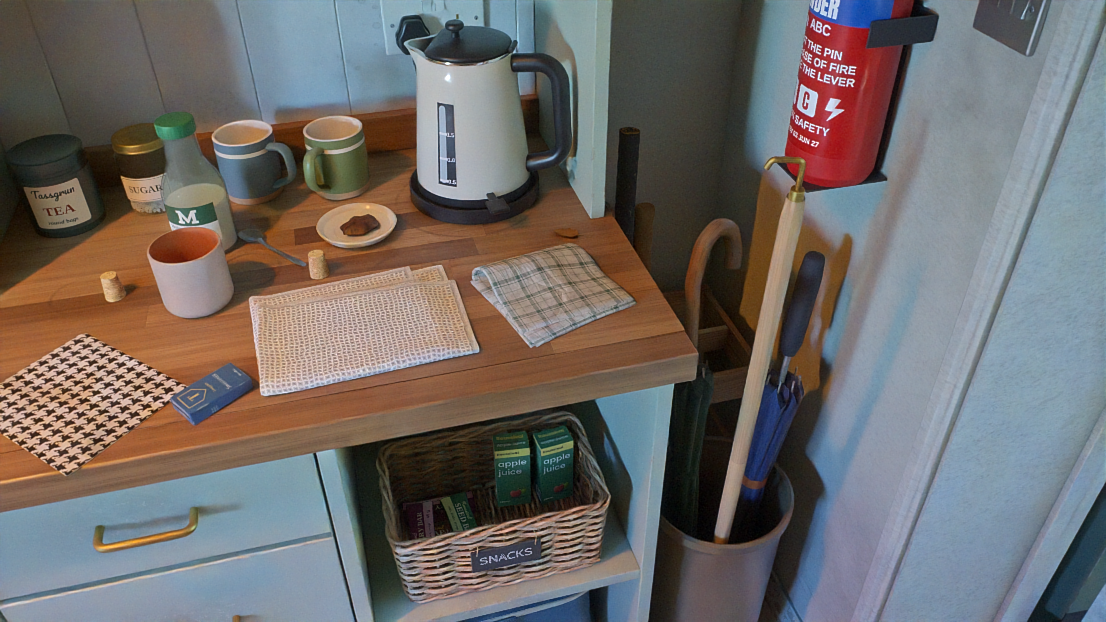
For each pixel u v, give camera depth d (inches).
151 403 35.50
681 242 64.56
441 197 46.20
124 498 35.74
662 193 61.51
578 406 57.07
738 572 51.77
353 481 49.96
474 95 43.00
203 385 35.50
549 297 40.56
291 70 49.14
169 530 37.45
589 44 41.77
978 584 51.02
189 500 36.75
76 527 35.97
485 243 44.92
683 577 52.95
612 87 55.63
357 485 53.58
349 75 50.18
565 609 54.74
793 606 61.88
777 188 54.16
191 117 40.80
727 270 63.53
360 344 37.83
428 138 44.95
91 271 43.05
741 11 54.81
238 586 40.68
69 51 45.43
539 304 40.24
